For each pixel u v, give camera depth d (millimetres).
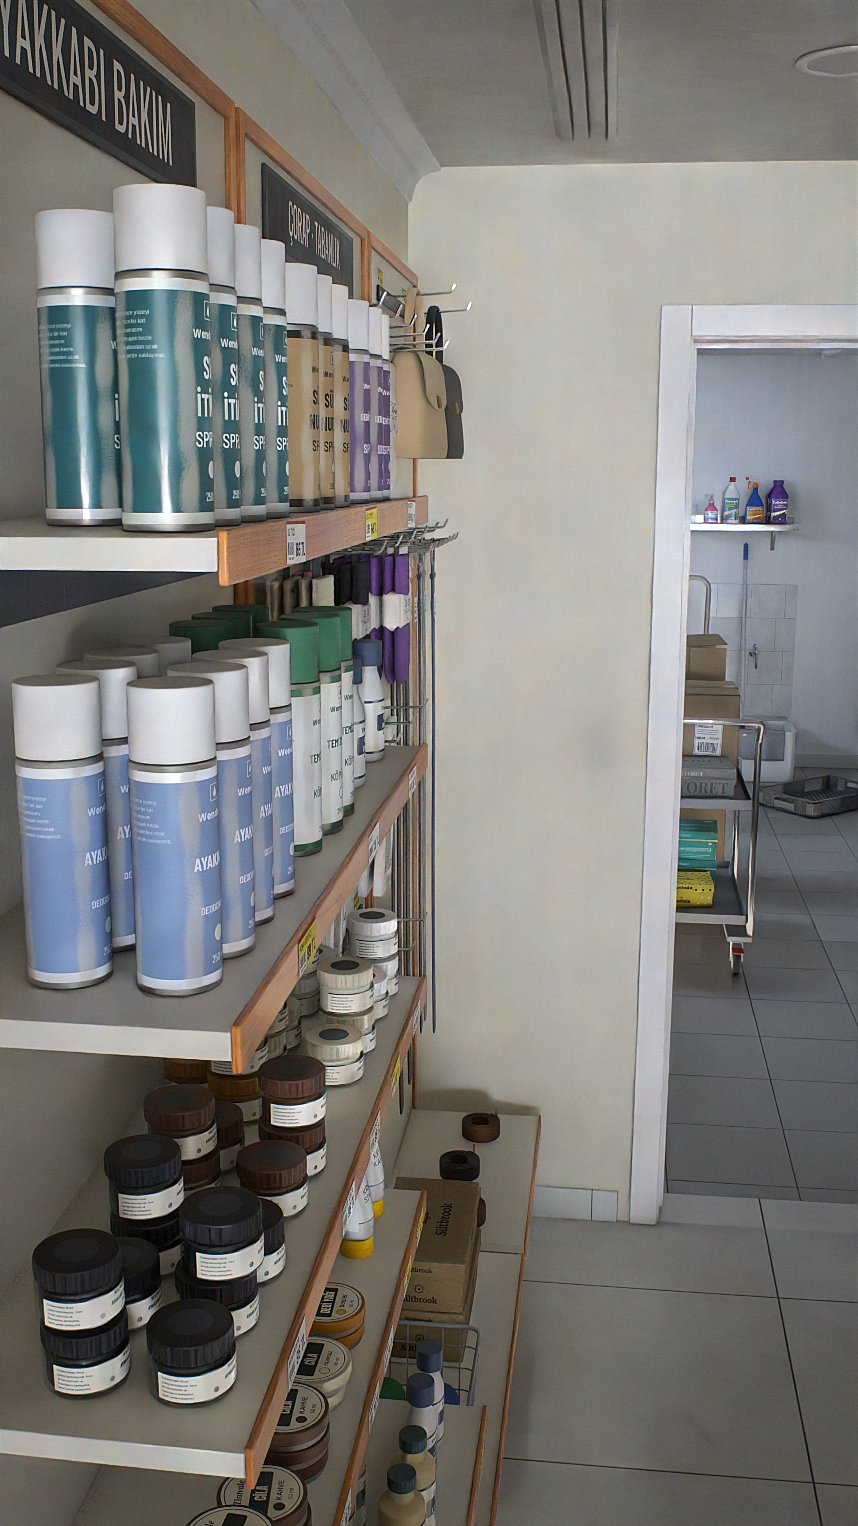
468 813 3293
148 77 1264
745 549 8401
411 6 1936
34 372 1054
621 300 3021
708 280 2990
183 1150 1134
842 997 4901
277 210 1763
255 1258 980
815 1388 2808
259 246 925
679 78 2296
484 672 3222
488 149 2837
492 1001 3379
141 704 836
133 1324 990
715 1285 3172
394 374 2224
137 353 792
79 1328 909
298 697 1151
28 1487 1095
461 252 3044
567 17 1940
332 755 1236
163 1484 1240
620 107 2491
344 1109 1348
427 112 2535
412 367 2485
